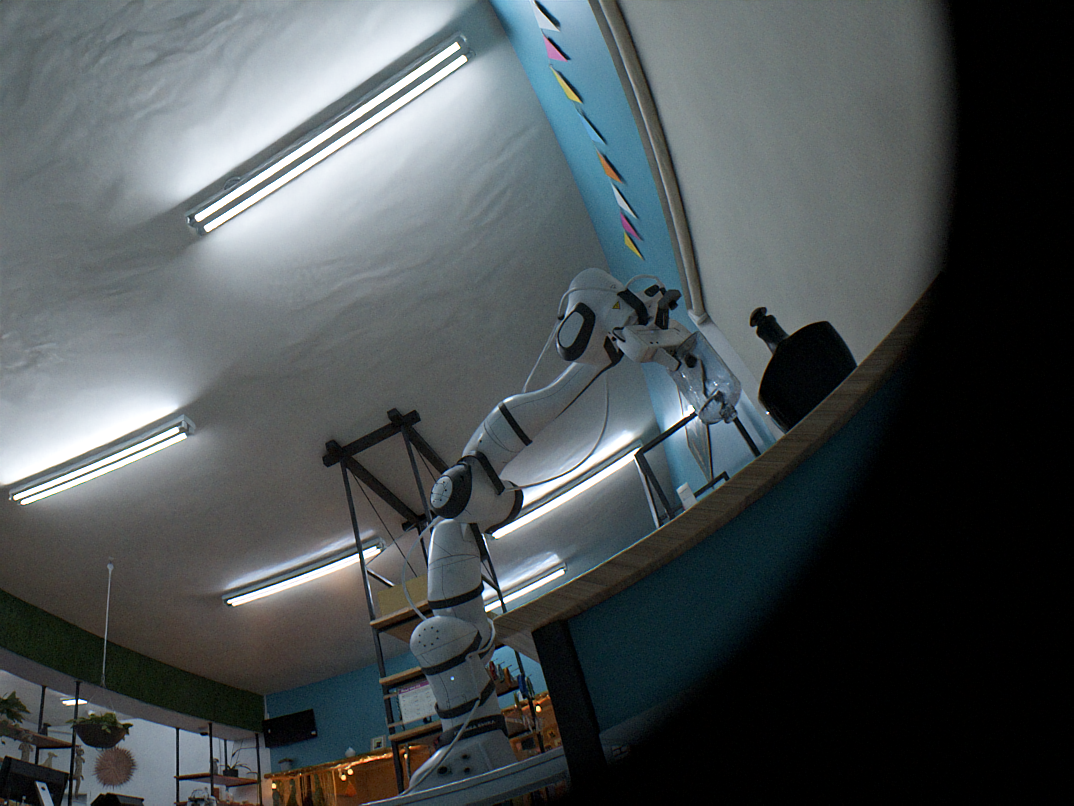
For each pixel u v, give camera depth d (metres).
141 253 3.422
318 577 4.929
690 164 1.666
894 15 0.523
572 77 2.282
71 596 5.065
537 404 1.180
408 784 5.903
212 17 2.924
